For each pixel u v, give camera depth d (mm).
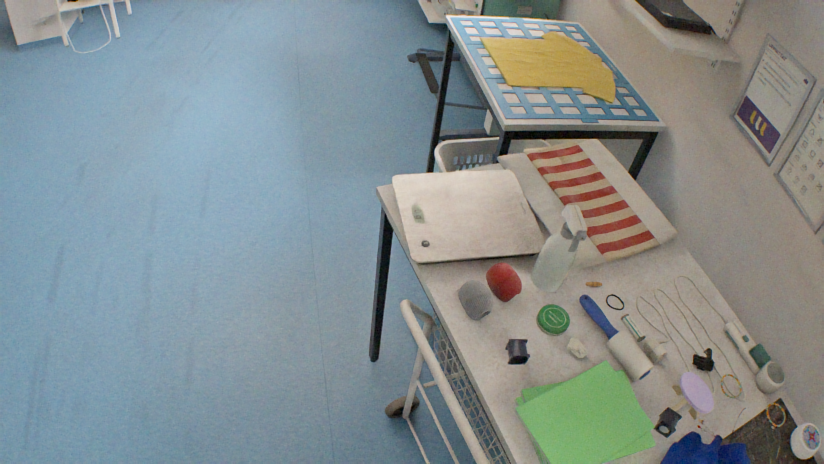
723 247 1454
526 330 1097
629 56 1832
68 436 1697
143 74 3194
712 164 1469
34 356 1888
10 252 2214
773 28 1098
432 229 1222
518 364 1043
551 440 904
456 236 1212
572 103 1655
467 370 1045
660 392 1009
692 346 1078
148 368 1910
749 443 923
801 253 1127
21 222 2338
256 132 2829
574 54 1875
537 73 1752
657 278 1206
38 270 2160
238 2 3909
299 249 2322
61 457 1642
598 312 1090
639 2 1368
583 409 945
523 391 986
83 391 1820
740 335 1069
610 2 1884
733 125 1347
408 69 3319
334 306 2144
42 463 1615
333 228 2411
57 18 3361
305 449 1759
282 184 2577
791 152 1126
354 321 2104
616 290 1176
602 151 1451
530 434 919
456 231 1222
